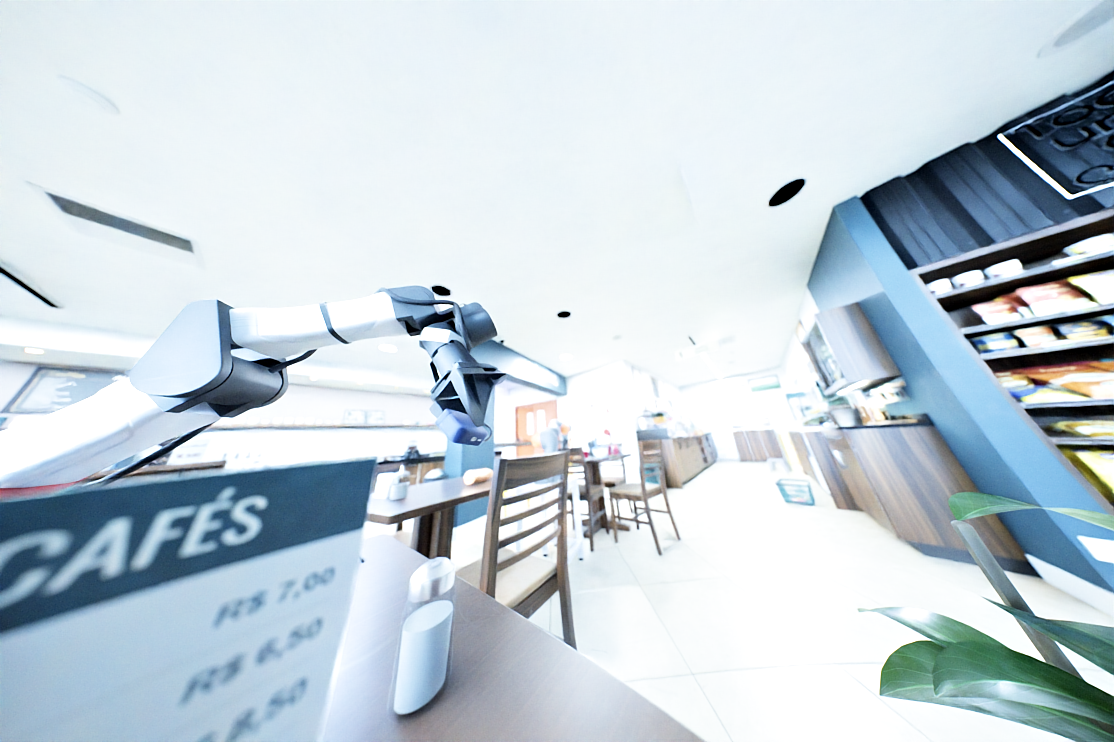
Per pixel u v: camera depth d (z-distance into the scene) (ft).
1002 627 3.984
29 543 0.240
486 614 0.872
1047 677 0.775
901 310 5.722
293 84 3.973
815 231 7.633
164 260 6.962
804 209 6.831
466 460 9.639
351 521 0.368
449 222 6.236
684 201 6.221
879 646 3.580
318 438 14.489
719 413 25.351
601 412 18.104
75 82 4.044
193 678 0.269
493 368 1.308
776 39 3.935
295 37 3.593
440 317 1.314
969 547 1.011
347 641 0.828
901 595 4.557
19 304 8.481
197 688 0.270
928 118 5.230
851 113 4.934
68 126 4.517
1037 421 5.378
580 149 4.949
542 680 0.619
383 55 3.725
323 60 3.763
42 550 0.242
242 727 0.281
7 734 0.227
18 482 0.833
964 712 2.903
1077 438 4.497
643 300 10.444
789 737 2.617
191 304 0.990
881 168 6.031
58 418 0.868
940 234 5.668
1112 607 4.290
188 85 4.019
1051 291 4.935
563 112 4.406
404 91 4.053
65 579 0.245
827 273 8.322
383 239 6.585
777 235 7.619
